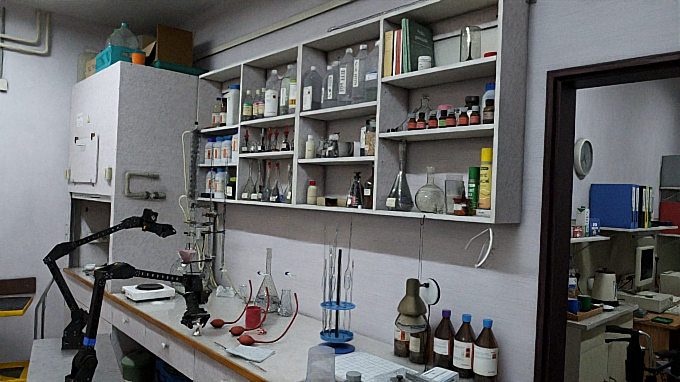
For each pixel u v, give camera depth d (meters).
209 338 2.304
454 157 2.128
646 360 3.298
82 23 4.096
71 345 2.583
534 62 1.871
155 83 3.315
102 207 4.206
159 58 3.488
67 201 4.023
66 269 3.958
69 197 3.999
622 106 4.077
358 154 2.569
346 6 2.674
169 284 3.423
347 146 2.398
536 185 1.852
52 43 3.975
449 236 2.135
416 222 2.272
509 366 1.908
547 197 1.809
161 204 3.368
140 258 3.280
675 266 5.402
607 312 2.979
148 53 3.509
